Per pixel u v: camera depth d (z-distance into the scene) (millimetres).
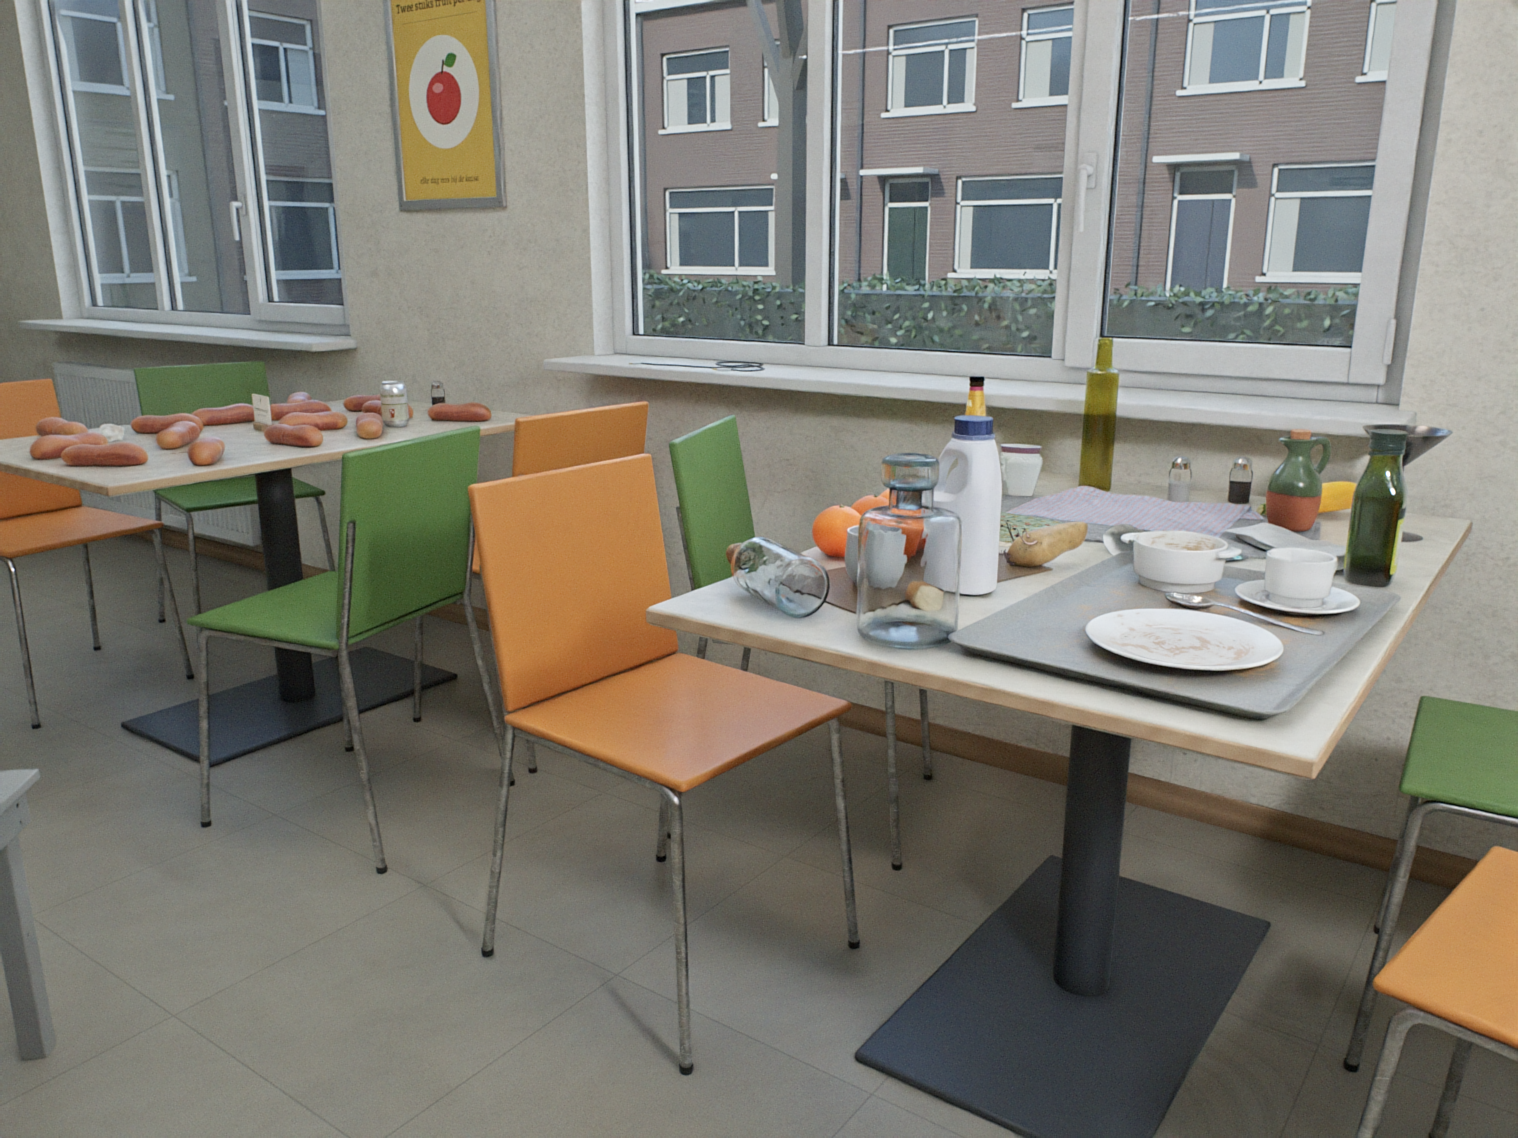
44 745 2937
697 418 3121
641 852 2411
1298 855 2395
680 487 2288
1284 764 1087
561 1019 1889
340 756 2870
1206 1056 1800
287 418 2955
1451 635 2180
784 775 2763
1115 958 2017
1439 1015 1176
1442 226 2052
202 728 2463
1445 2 2042
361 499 2202
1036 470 2169
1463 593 2154
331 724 3064
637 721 1878
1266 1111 1685
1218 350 2363
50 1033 1815
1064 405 2344
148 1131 1650
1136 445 2449
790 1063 1786
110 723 3073
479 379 3588
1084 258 2481
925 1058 1769
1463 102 1996
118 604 4105
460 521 2505
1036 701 1223
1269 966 2025
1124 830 2499
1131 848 2424
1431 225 2061
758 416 3002
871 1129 1651
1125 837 2469
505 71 3258
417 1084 1742
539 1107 1695
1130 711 1178
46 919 2173
